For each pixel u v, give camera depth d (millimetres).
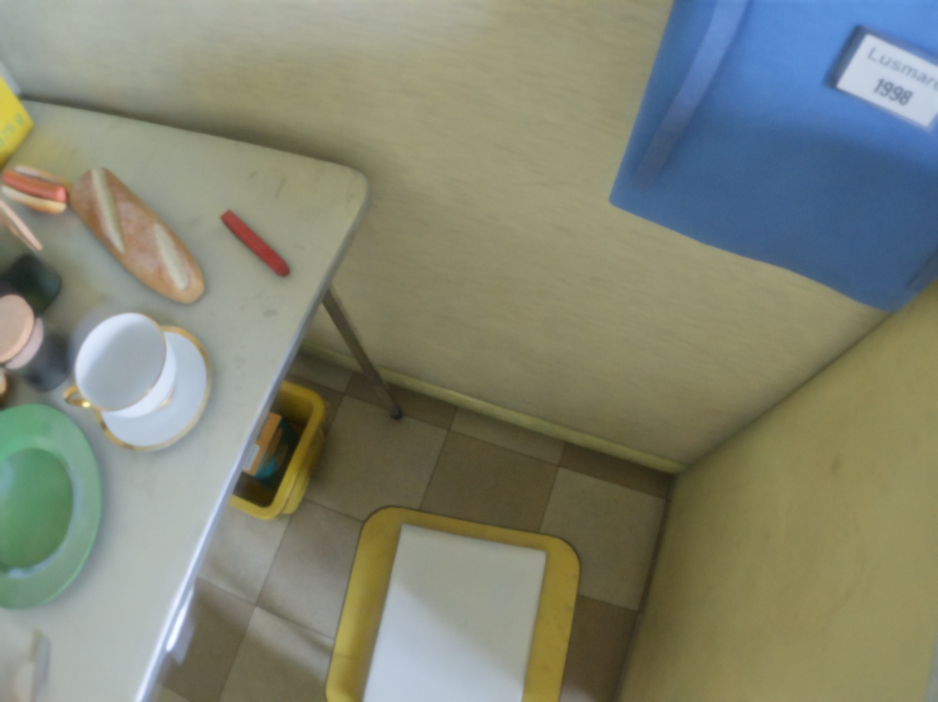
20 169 613
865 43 276
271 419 1092
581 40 437
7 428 489
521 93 509
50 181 610
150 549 463
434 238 769
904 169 342
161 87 653
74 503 469
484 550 748
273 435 1081
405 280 898
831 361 692
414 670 680
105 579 449
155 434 499
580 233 659
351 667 687
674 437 1085
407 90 550
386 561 747
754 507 789
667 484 1241
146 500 481
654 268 666
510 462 1261
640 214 501
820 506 603
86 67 654
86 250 595
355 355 948
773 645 584
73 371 533
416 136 606
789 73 319
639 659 1027
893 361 538
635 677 1005
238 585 1135
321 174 638
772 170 393
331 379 1336
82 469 476
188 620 1097
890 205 373
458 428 1292
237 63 581
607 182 572
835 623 485
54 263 588
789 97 334
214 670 1055
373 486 1234
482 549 748
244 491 1213
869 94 303
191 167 645
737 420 932
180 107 680
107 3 539
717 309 690
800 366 728
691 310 712
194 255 592
